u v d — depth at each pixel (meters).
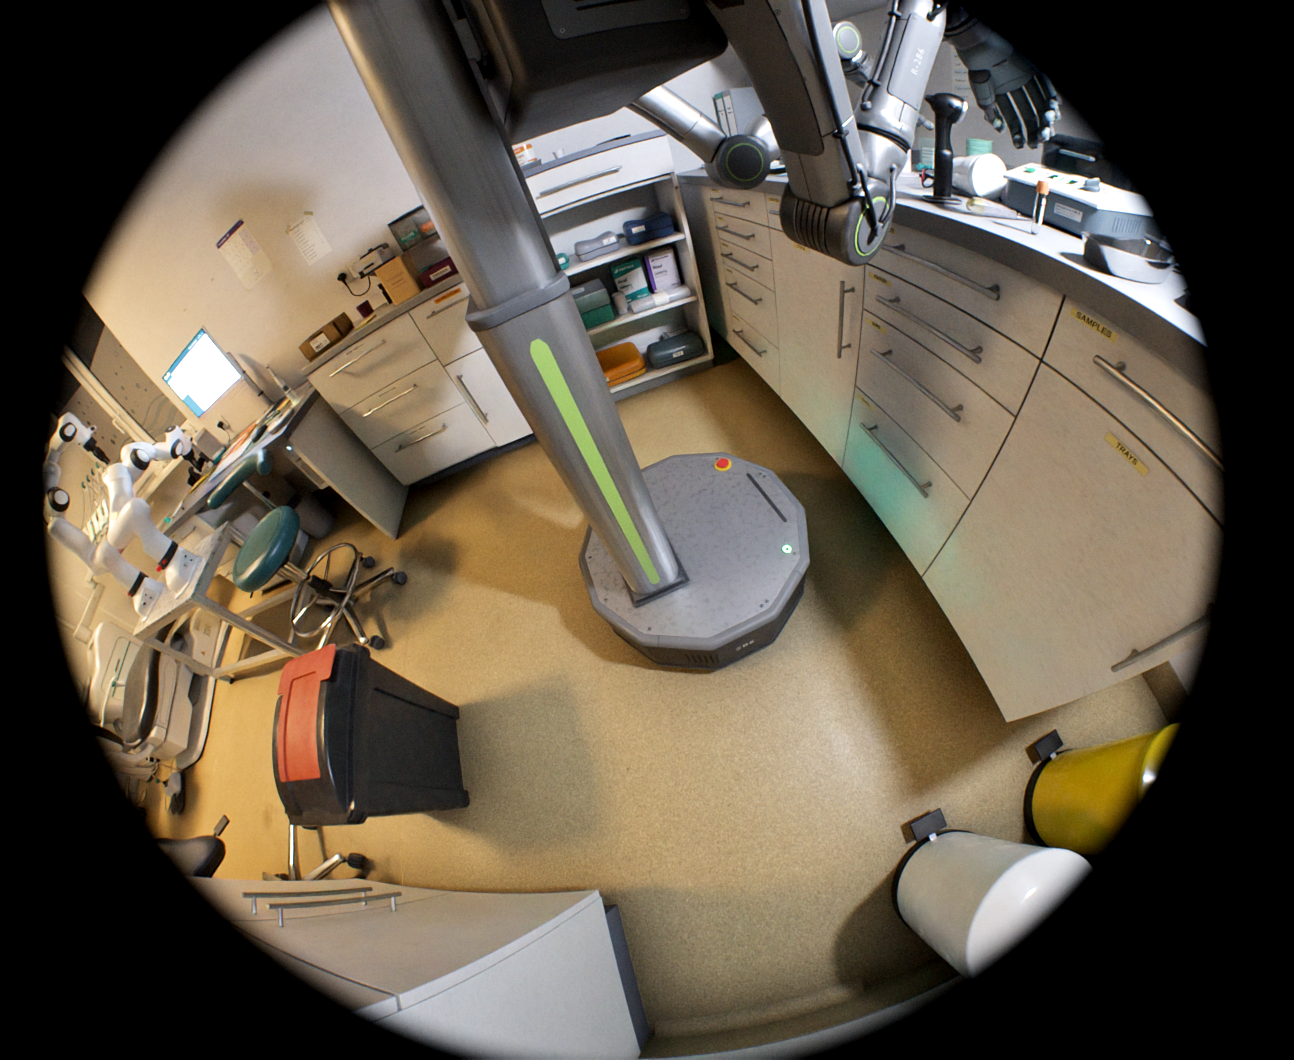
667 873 0.638
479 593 1.317
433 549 1.537
